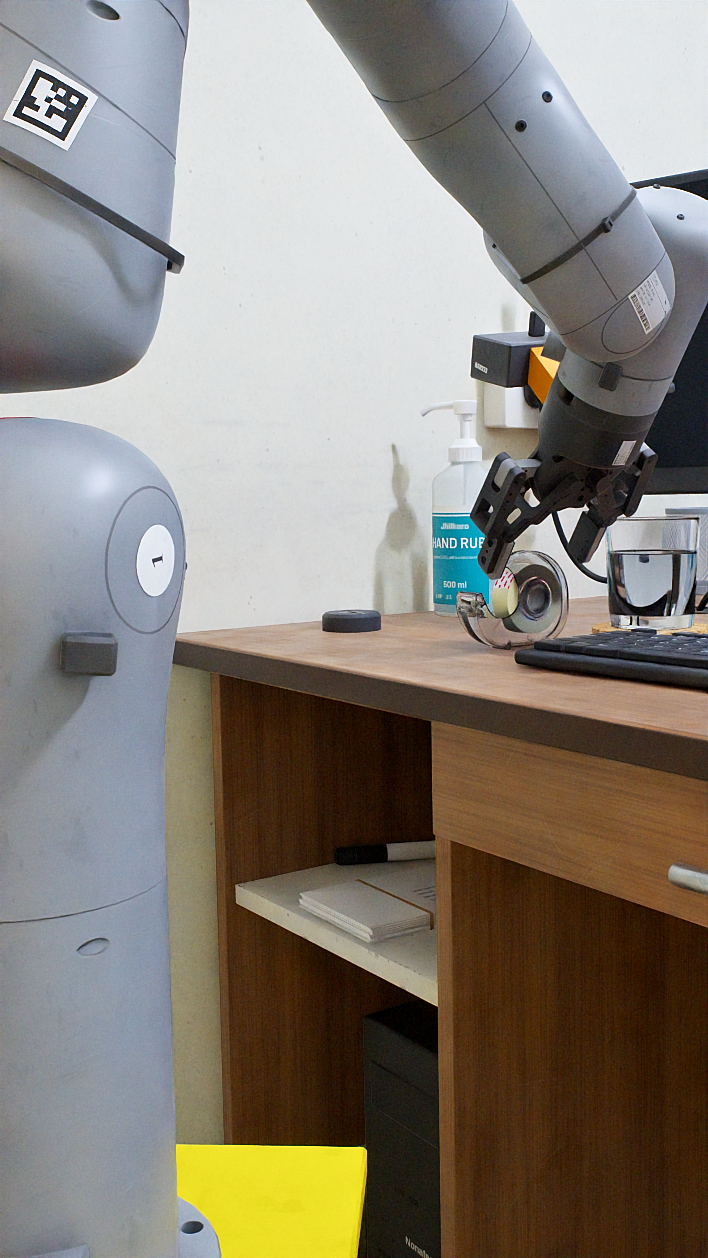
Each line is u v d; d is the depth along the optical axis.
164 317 1.162
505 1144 0.953
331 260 1.258
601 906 0.992
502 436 1.399
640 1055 1.030
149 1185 0.446
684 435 1.240
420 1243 1.065
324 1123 1.268
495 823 0.831
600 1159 1.012
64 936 0.415
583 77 1.425
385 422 1.309
